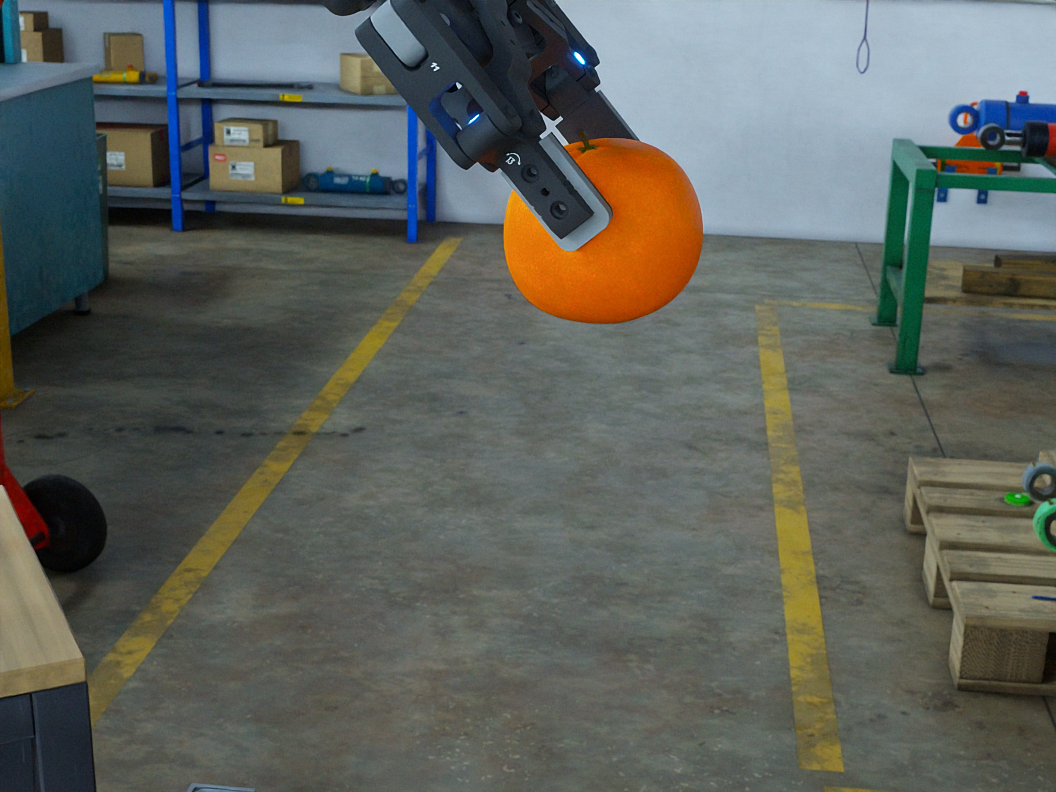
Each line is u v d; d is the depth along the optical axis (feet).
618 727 8.177
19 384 13.579
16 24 15.208
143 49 20.688
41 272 14.410
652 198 1.784
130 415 12.850
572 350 15.061
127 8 20.540
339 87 19.971
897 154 15.436
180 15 20.489
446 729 8.111
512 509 11.082
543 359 14.739
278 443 12.279
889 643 9.193
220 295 16.778
